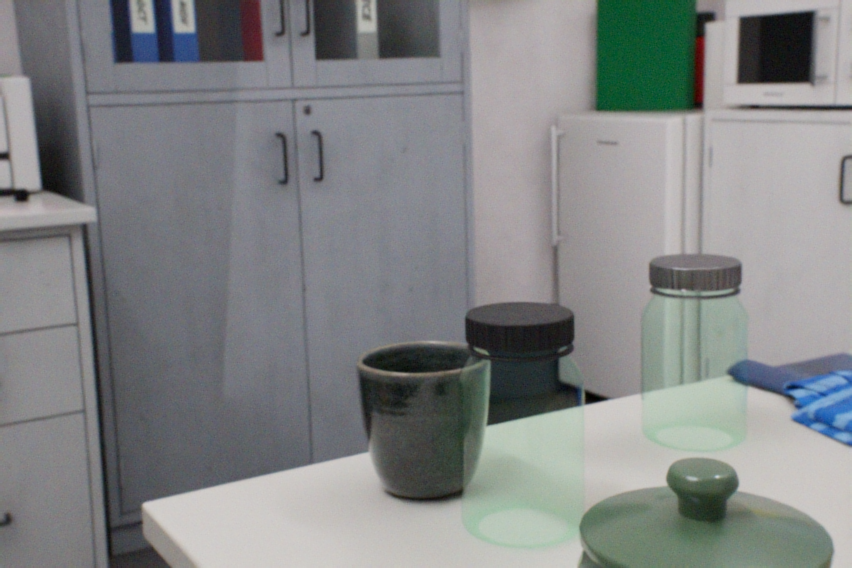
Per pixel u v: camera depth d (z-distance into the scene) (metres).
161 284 2.374
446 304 2.732
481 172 3.268
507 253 3.354
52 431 2.052
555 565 0.584
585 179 3.239
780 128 2.734
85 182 2.269
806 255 2.710
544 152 3.369
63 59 2.273
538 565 0.585
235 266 2.449
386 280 2.639
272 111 2.441
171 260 2.377
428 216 2.672
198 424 2.459
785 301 2.782
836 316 2.657
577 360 3.372
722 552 0.418
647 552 0.423
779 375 0.876
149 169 2.328
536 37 3.297
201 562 0.603
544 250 3.420
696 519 0.439
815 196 2.668
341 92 2.515
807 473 0.704
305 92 2.473
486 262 3.321
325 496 0.686
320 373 2.588
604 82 3.337
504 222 3.333
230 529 0.643
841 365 0.933
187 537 0.635
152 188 2.336
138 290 2.352
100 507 2.116
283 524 0.647
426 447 0.652
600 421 0.811
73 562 2.106
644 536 0.432
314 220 2.526
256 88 2.417
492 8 3.209
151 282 2.363
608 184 3.153
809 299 2.718
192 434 2.455
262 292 2.488
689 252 3.019
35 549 2.069
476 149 3.248
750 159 2.825
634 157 3.047
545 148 3.369
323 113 2.501
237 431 2.506
